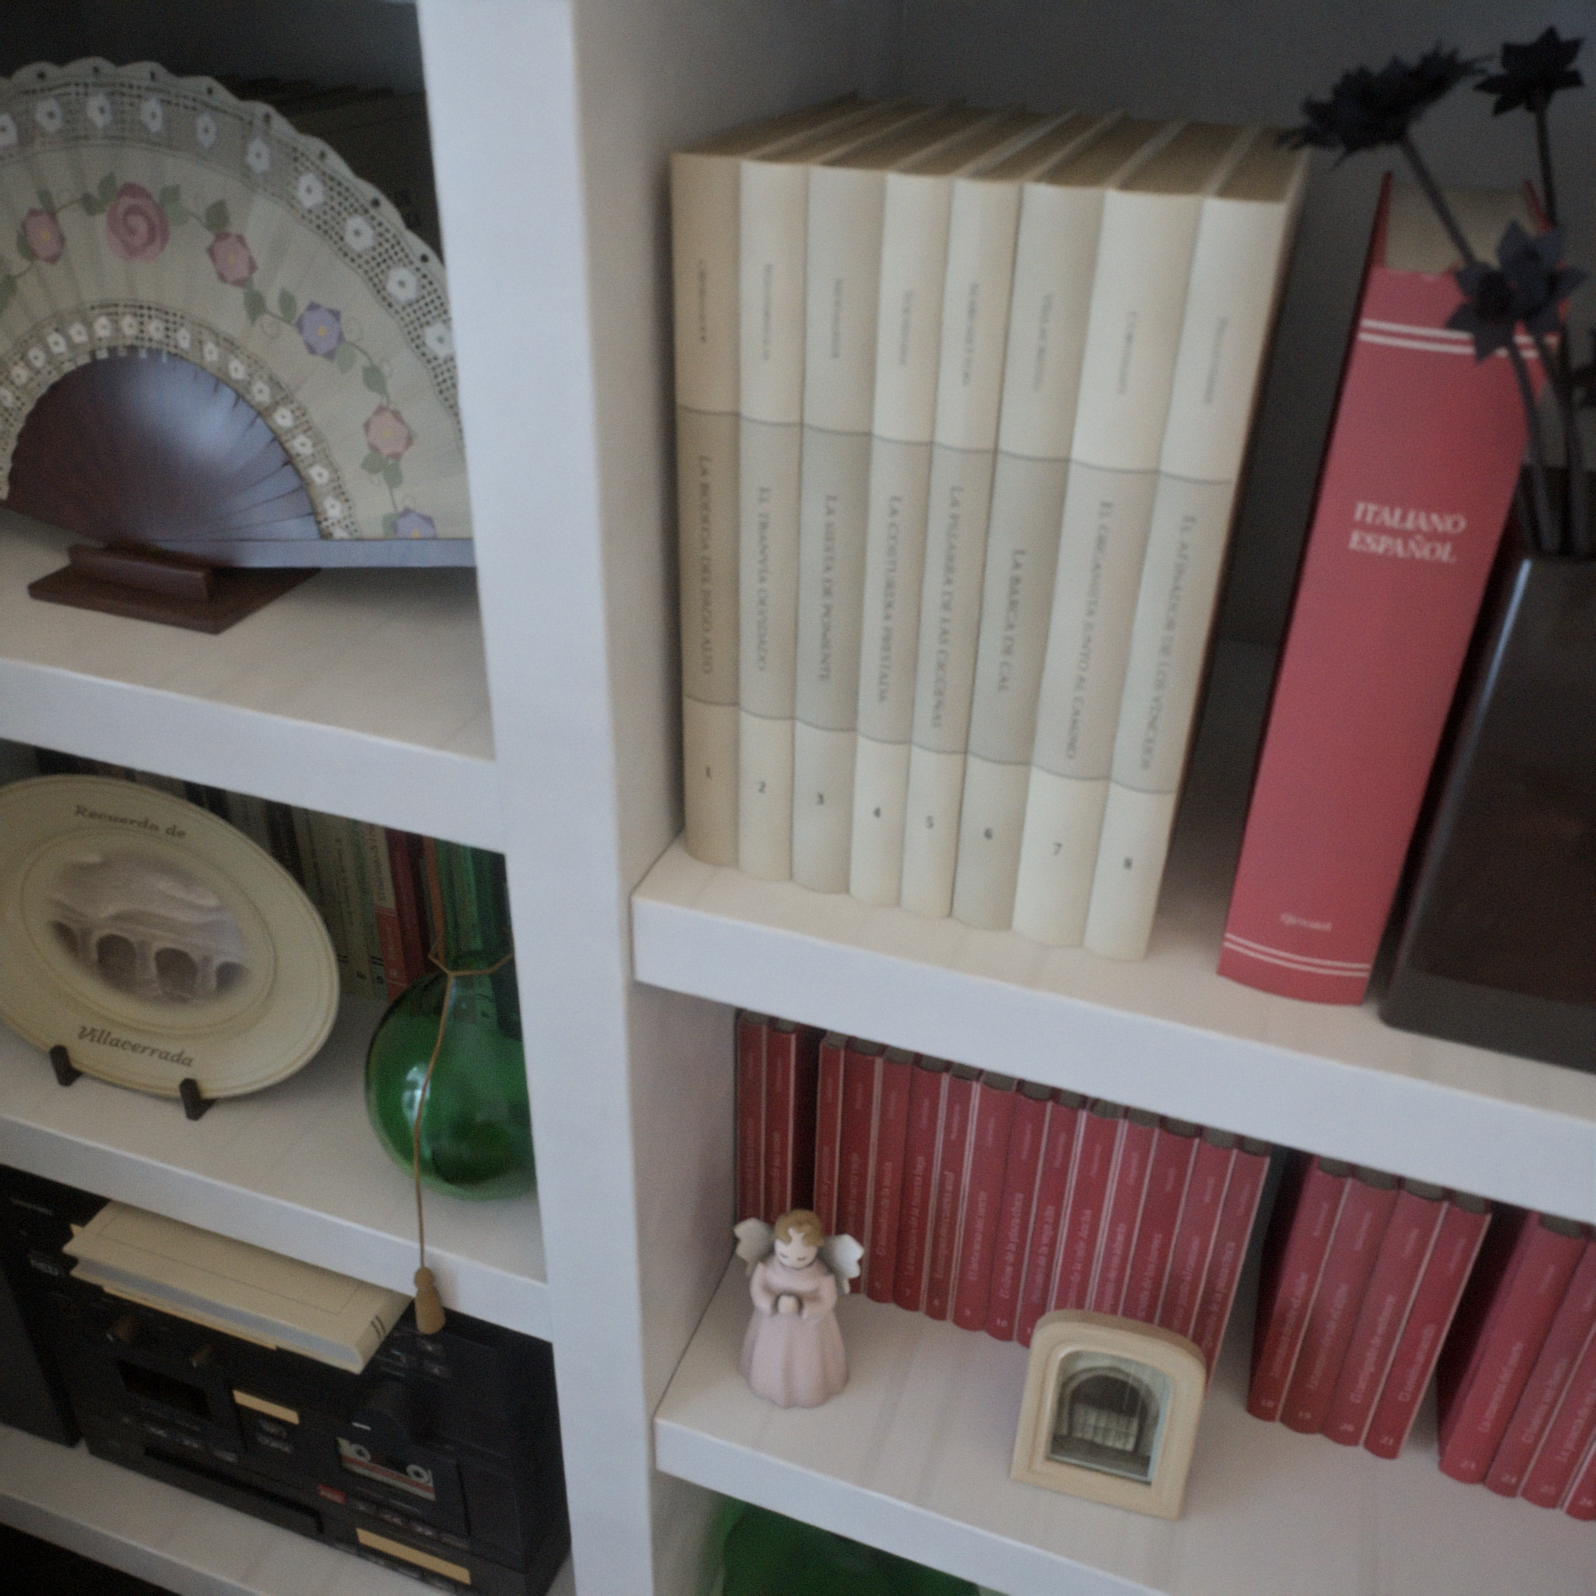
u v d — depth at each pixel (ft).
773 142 1.755
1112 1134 2.428
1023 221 1.514
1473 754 1.602
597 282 1.584
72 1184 2.881
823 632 1.821
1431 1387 2.708
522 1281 2.540
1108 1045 1.858
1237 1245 2.454
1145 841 1.813
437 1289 2.639
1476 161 2.259
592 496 1.693
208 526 2.325
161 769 2.202
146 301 2.240
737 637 1.891
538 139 1.506
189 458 2.300
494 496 1.739
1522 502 1.618
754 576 1.816
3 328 2.345
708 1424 2.603
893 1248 2.751
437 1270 2.609
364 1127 2.834
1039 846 1.870
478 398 1.680
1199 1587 2.379
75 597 2.340
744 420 1.725
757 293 1.636
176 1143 2.789
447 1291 2.631
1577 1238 2.227
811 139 1.753
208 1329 3.050
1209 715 2.498
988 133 1.860
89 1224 2.866
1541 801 1.602
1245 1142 2.391
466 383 1.676
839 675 1.847
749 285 1.639
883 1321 2.798
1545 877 1.643
